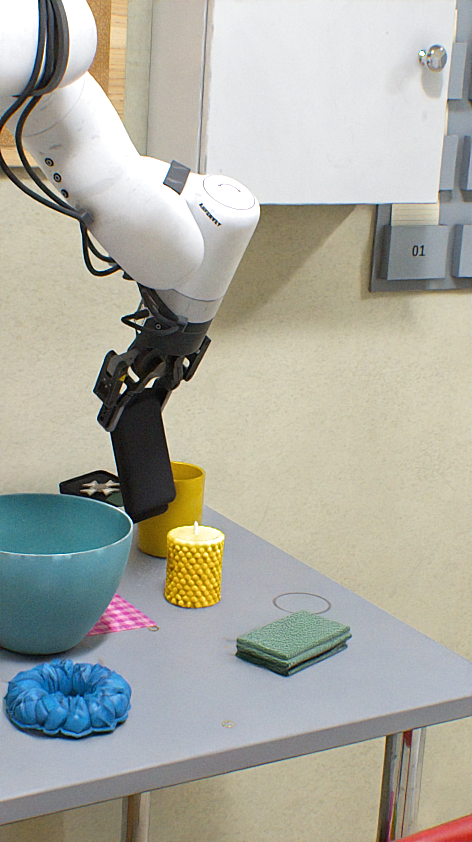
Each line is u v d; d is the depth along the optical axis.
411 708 1.383
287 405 2.092
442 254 2.137
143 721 1.320
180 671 1.428
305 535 2.167
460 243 2.154
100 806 2.099
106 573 1.404
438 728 2.411
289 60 1.777
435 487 2.276
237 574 1.695
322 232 2.049
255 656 1.451
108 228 1.301
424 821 2.449
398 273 2.105
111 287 1.901
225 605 1.601
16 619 1.394
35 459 1.907
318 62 1.799
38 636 1.410
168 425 1.998
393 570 2.274
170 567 1.586
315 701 1.381
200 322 1.483
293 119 1.801
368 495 2.210
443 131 1.923
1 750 1.251
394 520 2.249
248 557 1.753
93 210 1.293
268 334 2.045
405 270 2.110
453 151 2.101
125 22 1.802
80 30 1.154
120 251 1.320
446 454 2.270
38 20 1.116
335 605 1.620
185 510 1.716
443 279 2.173
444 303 2.193
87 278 1.880
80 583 1.385
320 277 2.066
